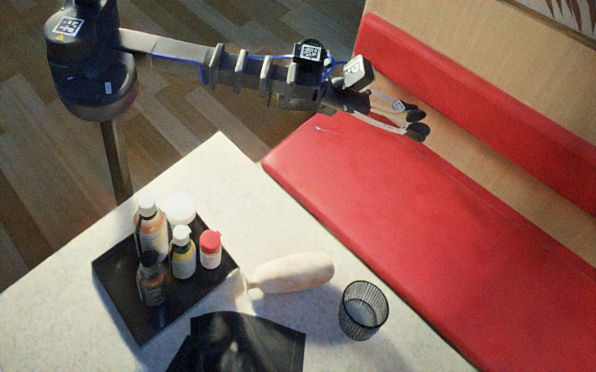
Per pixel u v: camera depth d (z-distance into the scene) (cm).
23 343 103.2
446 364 98.9
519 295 132.9
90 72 88.8
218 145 134.9
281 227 118.9
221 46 91.9
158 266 99.0
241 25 267.2
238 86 89.8
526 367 121.8
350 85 96.3
